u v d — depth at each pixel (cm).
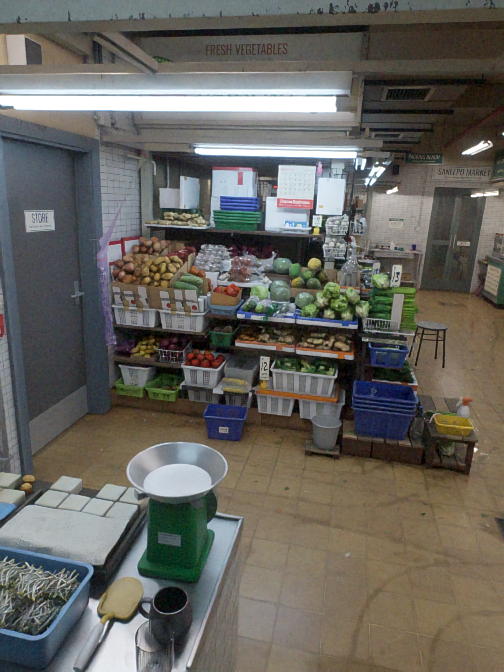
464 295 1007.5
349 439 338.9
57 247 326.9
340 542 253.4
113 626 107.1
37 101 159.3
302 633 198.9
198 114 381.4
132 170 402.1
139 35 390.9
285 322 344.2
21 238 290.3
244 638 195.5
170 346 374.0
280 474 314.2
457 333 694.1
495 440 374.2
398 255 1003.6
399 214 1030.8
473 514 281.8
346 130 367.5
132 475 119.6
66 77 156.9
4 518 134.8
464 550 251.7
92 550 118.8
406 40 276.2
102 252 351.0
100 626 102.9
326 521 269.7
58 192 321.9
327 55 351.0
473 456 348.3
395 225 1038.0
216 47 365.4
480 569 238.9
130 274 373.8
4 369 271.8
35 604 100.8
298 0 98.2
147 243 388.3
